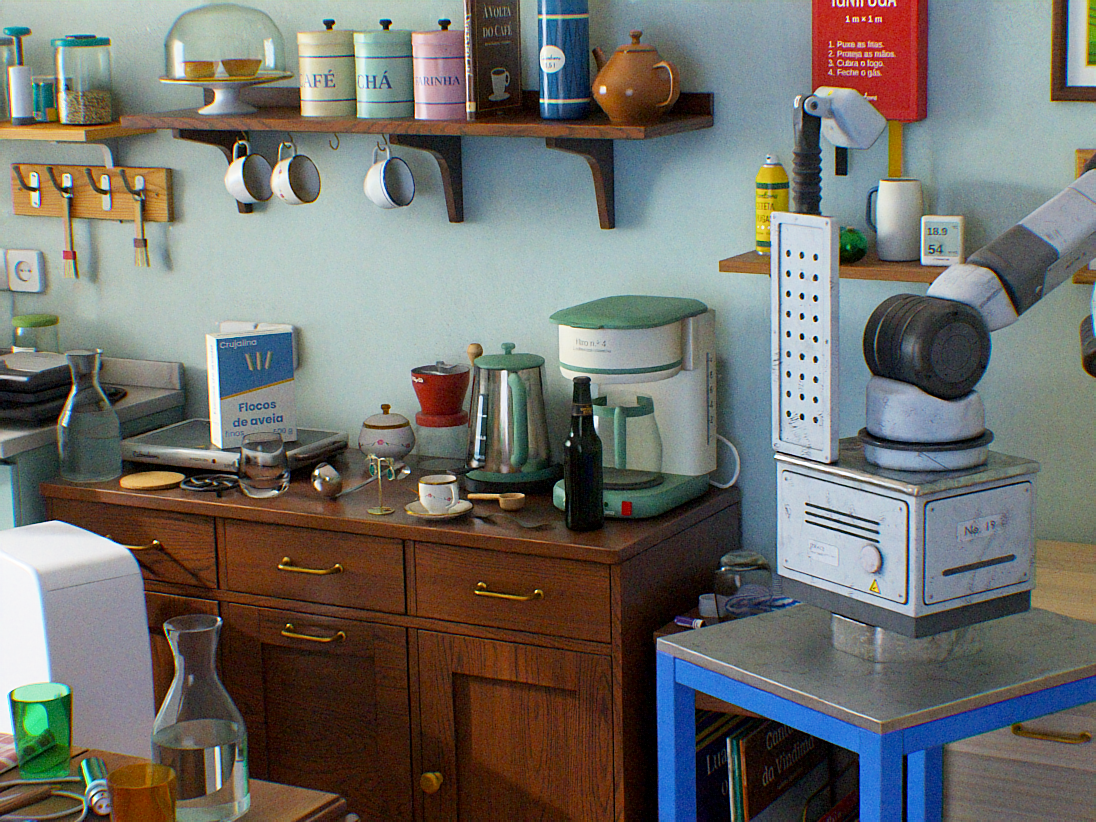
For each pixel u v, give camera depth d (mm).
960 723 2718
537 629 3545
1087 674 2830
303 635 3720
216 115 3967
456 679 3644
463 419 3958
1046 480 3584
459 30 3773
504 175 3947
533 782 3609
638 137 3531
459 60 3746
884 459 2819
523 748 3607
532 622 3547
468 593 3593
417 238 4053
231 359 3970
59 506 3964
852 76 3566
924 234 3482
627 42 3790
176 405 4315
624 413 3584
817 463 2870
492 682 3612
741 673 2841
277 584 3769
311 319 4193
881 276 3477
